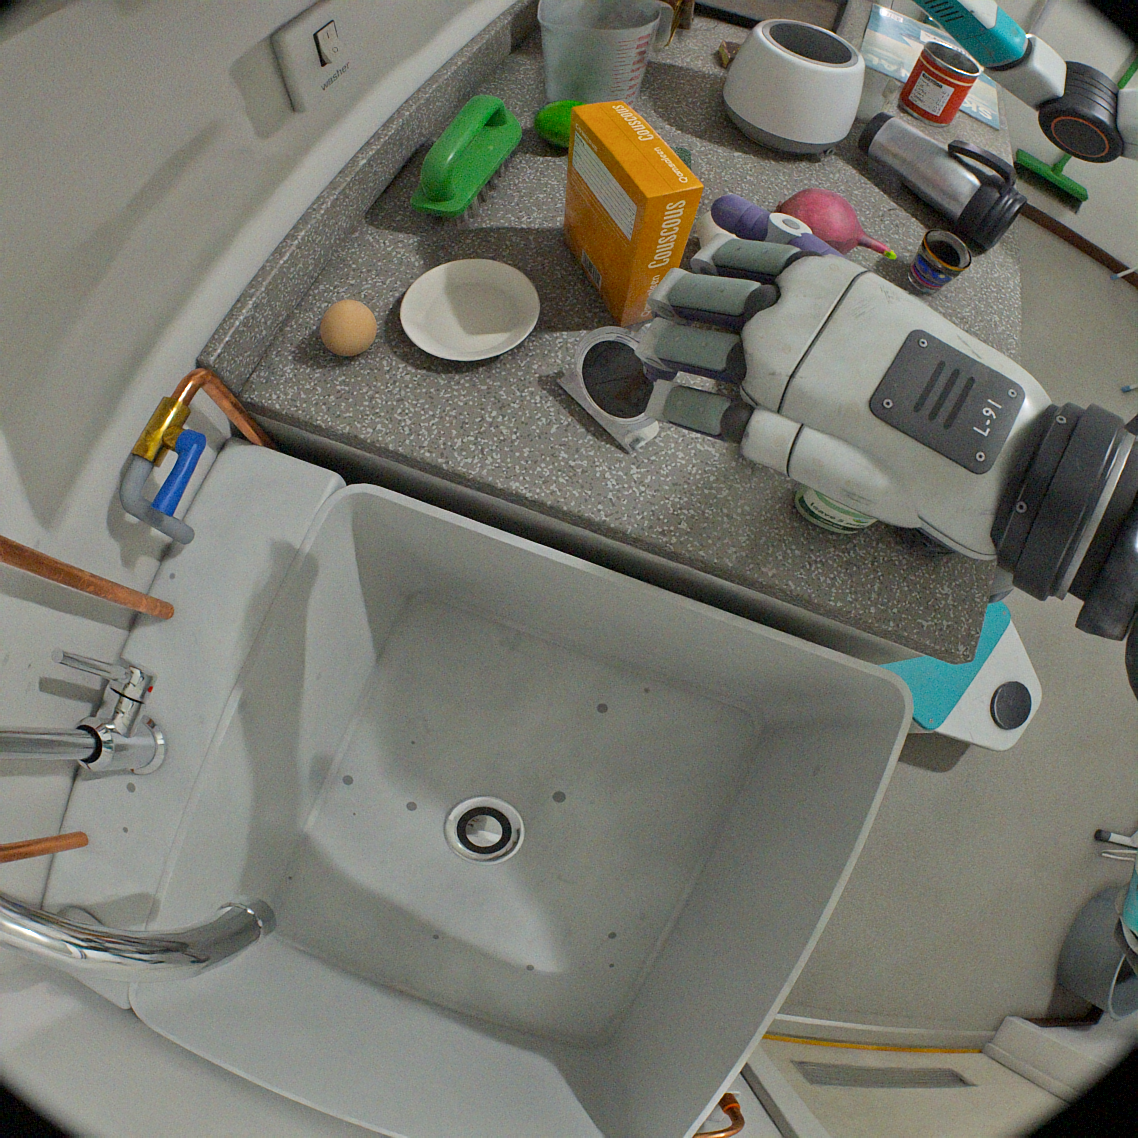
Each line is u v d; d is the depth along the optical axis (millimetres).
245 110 372
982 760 1322
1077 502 149
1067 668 1377
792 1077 941
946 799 1301
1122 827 1264
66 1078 299
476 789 787
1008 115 1421
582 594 607
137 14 230
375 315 549
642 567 579
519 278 539
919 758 1326
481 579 693
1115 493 147
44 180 253
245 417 519
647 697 818
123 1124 281
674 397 230
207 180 382
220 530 541
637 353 245
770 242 233
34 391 327
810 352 194
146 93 281
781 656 567
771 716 786
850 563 503
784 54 485
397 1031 604
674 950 697
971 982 1173
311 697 655
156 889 462
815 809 582
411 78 538
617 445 522
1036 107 457
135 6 224
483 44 584
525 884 757
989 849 1266
